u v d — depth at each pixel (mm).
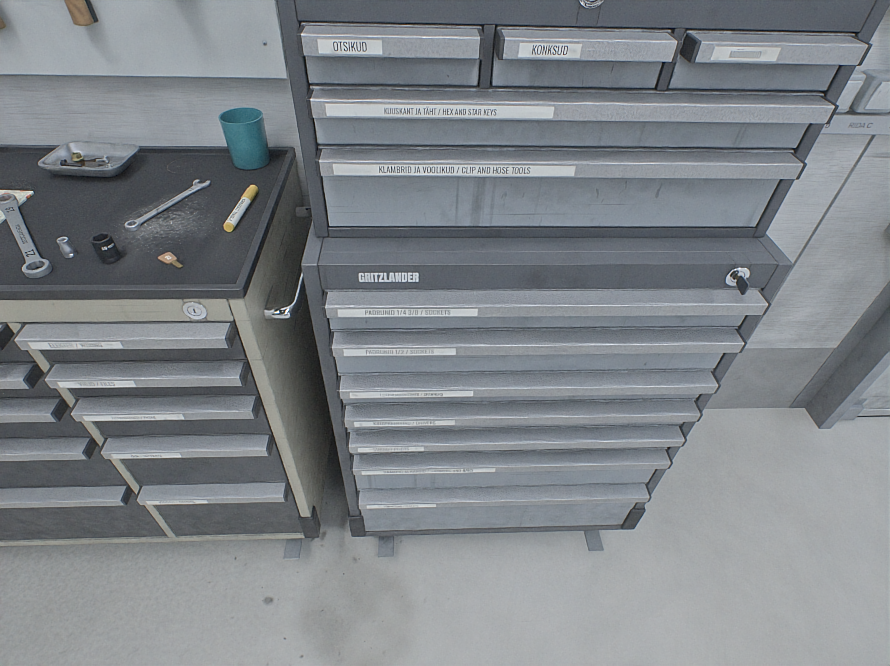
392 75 605
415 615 1298
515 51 562
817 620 1314
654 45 564
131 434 959
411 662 1224
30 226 845
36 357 810
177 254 801
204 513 1175
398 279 731
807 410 1799
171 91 1009
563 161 657
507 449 985
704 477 1603
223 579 1348
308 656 1227
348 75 603
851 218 1276
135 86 1000
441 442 968
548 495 1135
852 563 1422
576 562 1404
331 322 785
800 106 617
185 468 1045
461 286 745
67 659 1210
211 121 1052
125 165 969
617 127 659
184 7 888
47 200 905
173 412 868
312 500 1221
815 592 1364
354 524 1226
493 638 1265
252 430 965
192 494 1072
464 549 1421
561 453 1051
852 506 1546
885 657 1258
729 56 574
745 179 717
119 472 1048
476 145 676
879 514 1529
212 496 1070
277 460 1038
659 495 1555
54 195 917
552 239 768
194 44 928
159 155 1039
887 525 1505
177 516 1180
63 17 891
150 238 830
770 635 1286
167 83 999
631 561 1410
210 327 769
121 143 1006
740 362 1635
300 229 1118
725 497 1556
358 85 617
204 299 743
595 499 1134
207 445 957
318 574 1363
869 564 1421
